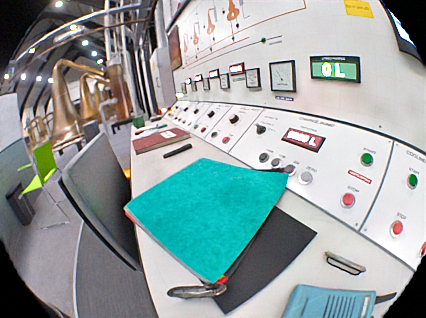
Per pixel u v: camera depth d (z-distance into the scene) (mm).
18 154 1282
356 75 231
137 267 407
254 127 523
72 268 748
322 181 284
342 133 302
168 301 151
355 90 253
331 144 310
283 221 253
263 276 171
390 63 144
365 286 103
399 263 90
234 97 688
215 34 627
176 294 145
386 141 212
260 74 505
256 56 485
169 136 751
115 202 441
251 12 404
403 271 68
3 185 723
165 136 761
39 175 989
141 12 1961
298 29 307
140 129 1102
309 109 390
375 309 55
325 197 263
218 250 212
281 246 209
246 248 214
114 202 432
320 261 171
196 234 243
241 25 473
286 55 383
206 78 830
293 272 170
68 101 5402
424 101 90
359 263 141
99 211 322
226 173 413
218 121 707
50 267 662
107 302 583
